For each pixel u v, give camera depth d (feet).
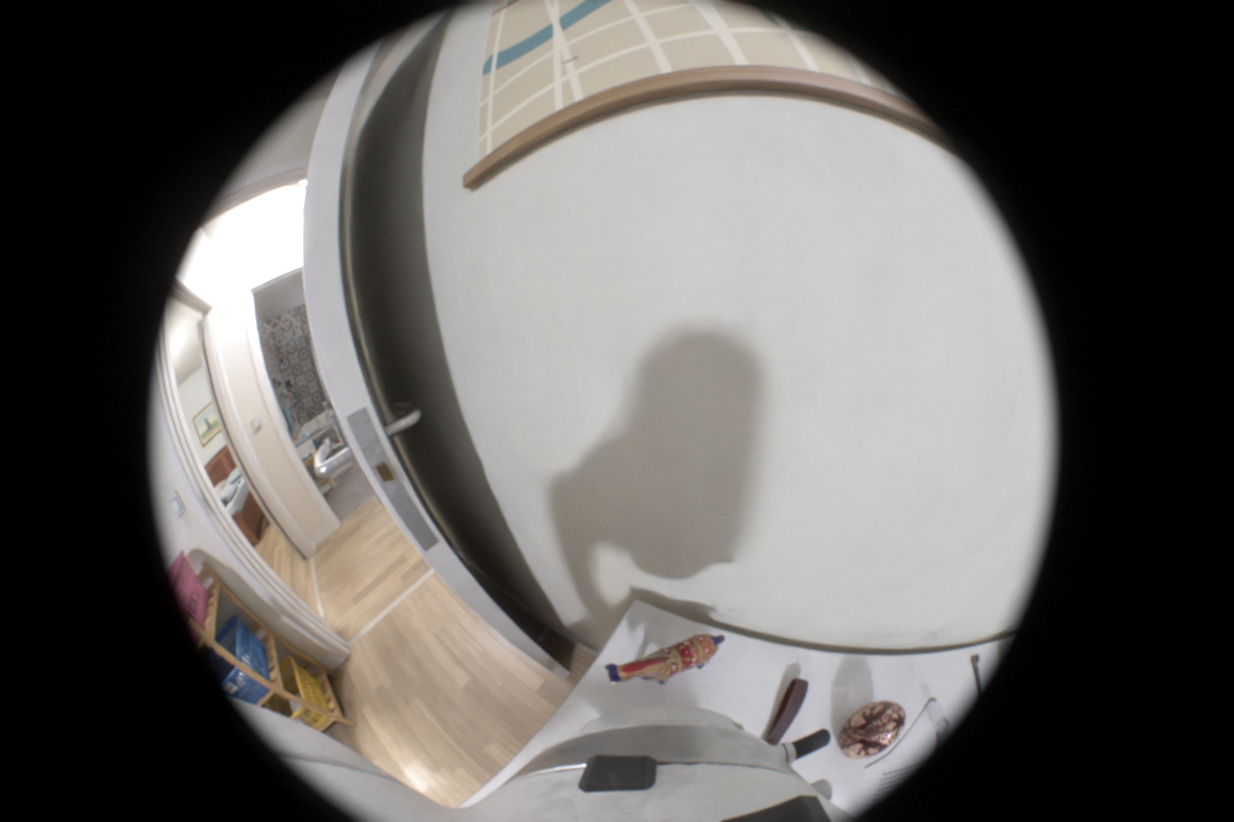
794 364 0.396
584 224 0.462
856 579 0.468
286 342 4.340
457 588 1.006
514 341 0.750
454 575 0.988
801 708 0.412
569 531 1.137
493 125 0.349
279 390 5.339
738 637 0.783
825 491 0.455
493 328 0.773
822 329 0.335
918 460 0.281
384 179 0.679
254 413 2.141
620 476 0.785
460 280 0.748
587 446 0.799
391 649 2.253
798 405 0.424
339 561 3.527
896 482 0.332
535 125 0.309
